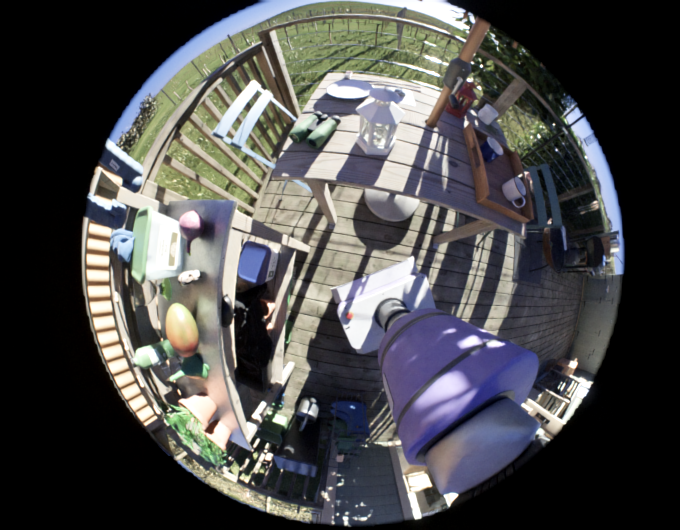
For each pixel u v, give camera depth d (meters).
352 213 1.158
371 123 0.307
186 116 0.233
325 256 1.137
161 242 0.205
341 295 0.988
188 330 0.226
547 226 0.416
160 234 0.199
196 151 0.393
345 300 0.986
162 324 0.277
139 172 0.065
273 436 0.813
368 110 0.284
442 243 1.075
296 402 1.048
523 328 1.086
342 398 1.058
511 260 1.139
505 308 1.107
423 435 0.105
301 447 0.612
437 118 0.391
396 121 0.291
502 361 0.122
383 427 1.025
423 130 0.436
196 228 0.259
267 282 0.848
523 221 0.397
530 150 1.012
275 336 0.827
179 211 0.304
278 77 0.562
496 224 0.421
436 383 0.165
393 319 0.636
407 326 0.374
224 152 0.578
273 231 0.574
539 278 1.118
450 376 0.158
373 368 1.081
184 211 0.303
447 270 1.162
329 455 0.759
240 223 0.372
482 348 0.171
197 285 0.290
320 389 1.064
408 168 0.423
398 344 0.335
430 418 0.120
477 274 1.130
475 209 0.416
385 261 1.136
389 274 0.997
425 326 0.327
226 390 0.269
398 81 0.462
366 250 1.141
